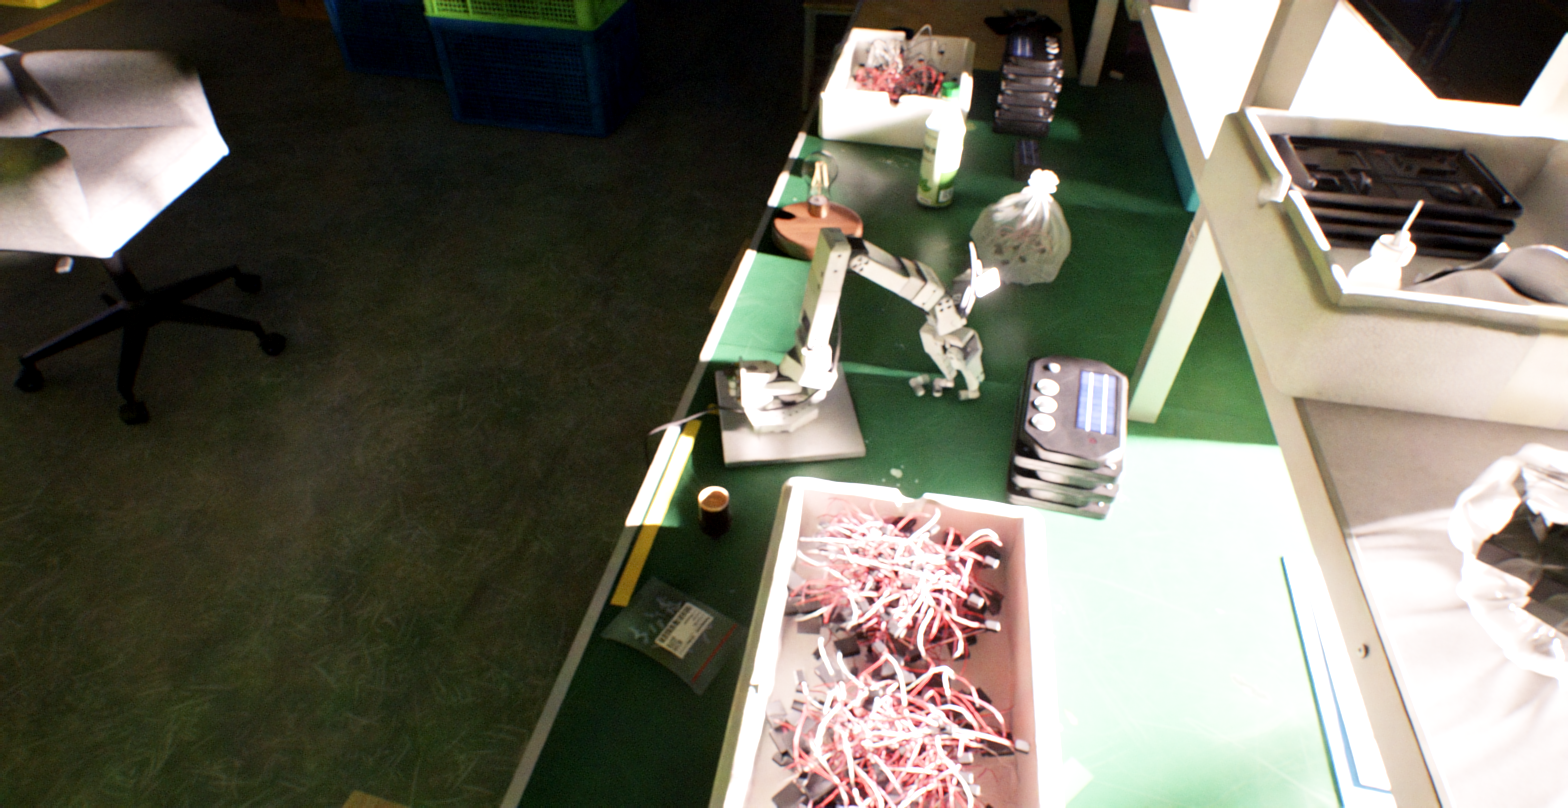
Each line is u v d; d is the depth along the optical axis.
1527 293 0.650
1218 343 1.272
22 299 2.542
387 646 1.708
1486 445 0.605
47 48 4.010
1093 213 1.554
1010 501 0.982
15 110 2.073
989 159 1.707
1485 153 0.801
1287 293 0.639
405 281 2.655
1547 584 0.443
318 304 2.556
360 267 2.707
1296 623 0.910
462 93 3.420
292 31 4.246
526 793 0.760
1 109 2.041
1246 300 0.715
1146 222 1.534
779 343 1.249
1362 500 0.563
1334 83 1.104
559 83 3.372
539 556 1.881
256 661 1.677
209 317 2.286
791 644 0.852
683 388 2.309
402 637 1.723
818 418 1.112
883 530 0.854
